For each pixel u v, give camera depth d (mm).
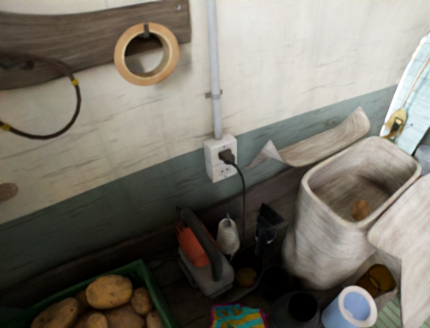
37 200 432
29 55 252
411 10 693
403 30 742
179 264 659
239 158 696
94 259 597
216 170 617
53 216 477
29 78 293
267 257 721
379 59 774
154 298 488
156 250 717
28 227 455
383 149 554
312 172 461
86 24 292
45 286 557
